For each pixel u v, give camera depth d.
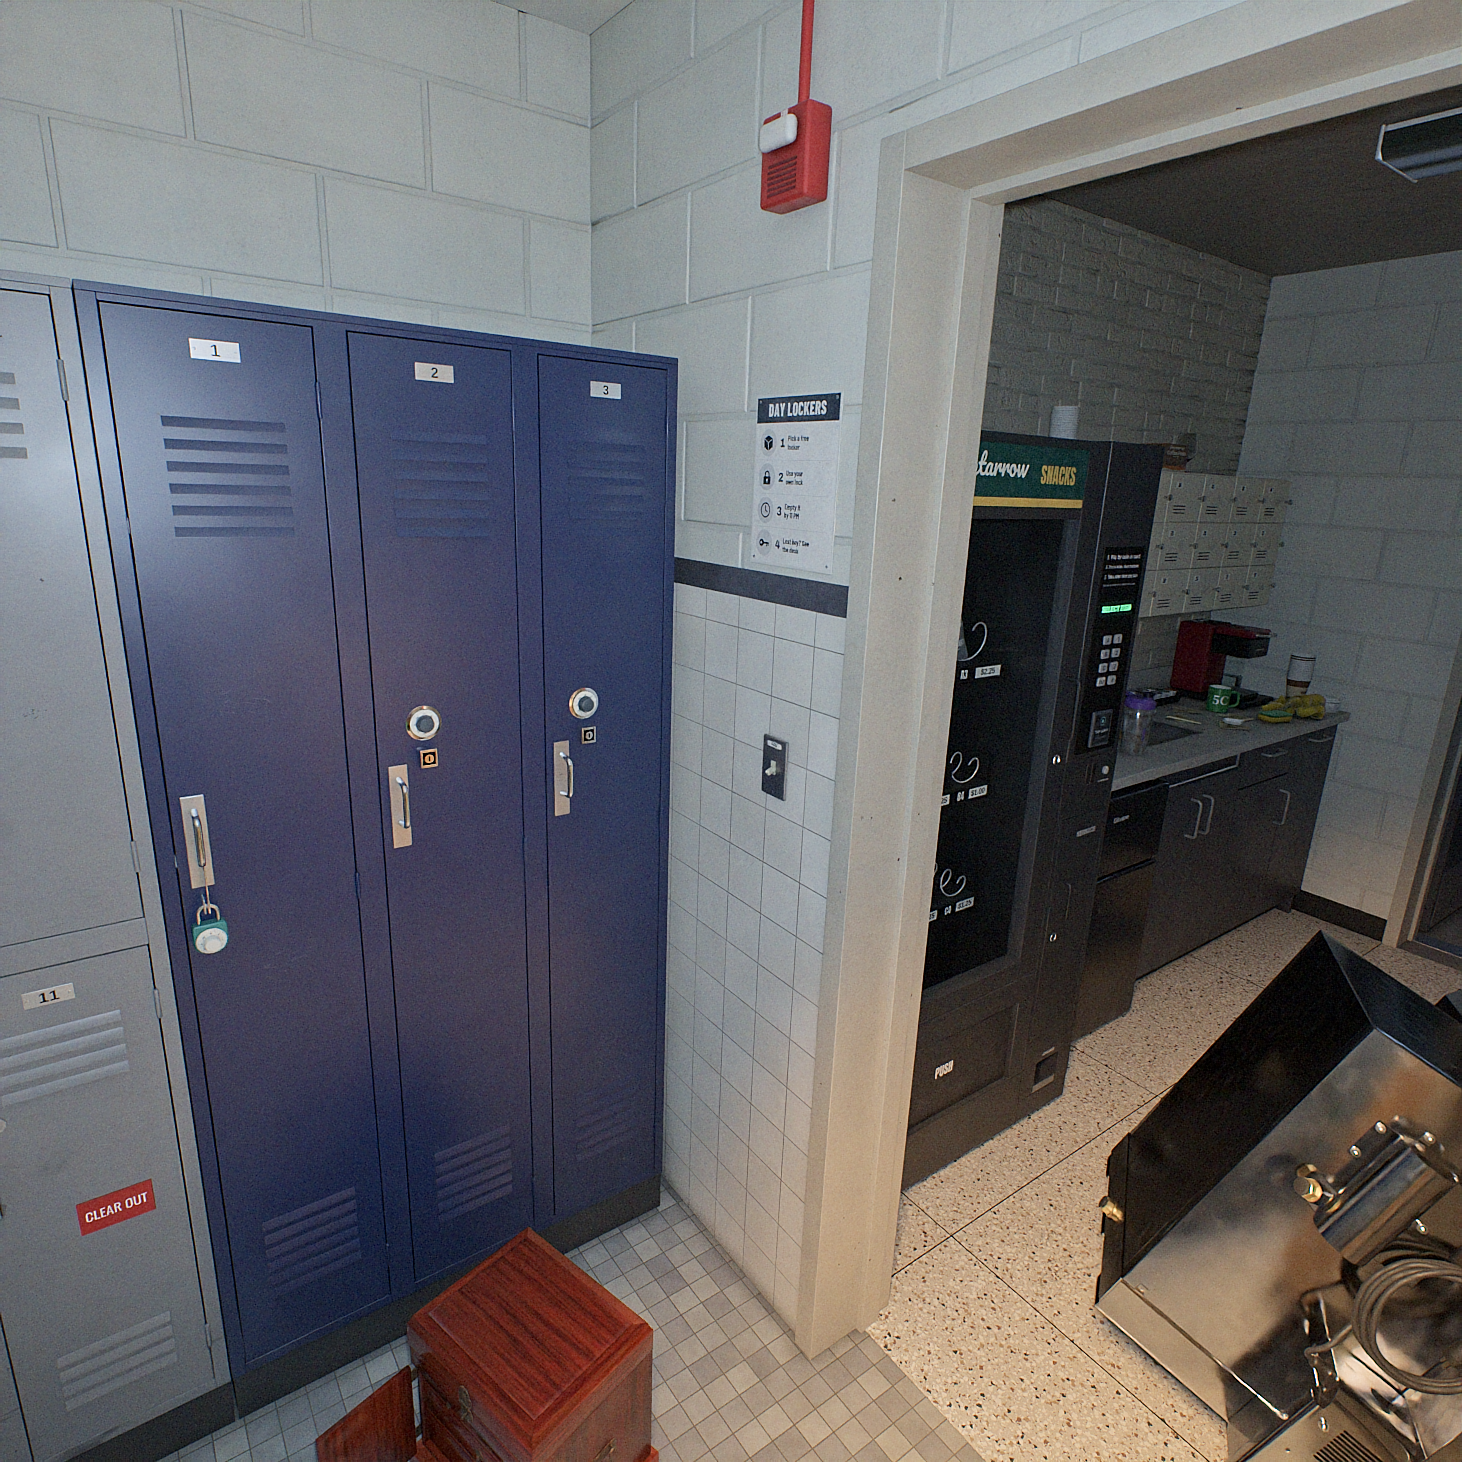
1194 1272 1.555
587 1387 1.394
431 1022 1.694
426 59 1.711
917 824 1.584
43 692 1.225
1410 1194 1.334
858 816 1.509
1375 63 0.891
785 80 1.426
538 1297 1.532
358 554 1.421
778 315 1.510
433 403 1.433
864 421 1.364
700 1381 1.764
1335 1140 1.445
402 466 1.428
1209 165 2.465
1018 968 2.265
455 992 1.709
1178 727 3.248
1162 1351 1.592
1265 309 3.691
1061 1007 2.445
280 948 1.496
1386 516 3.454
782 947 1.731
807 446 1.487
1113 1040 2.921
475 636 1.566
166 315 1.206
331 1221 1.670
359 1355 1.780
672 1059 2.155
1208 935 3.375
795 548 1.545
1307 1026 1.621
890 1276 1.921
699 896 1.957
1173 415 3.488
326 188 1.666
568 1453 1.380
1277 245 3.210
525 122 1.841
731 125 1.545
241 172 1.584
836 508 1.454
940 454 1.414
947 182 1.289
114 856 1.321
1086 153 1.158
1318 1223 1.415
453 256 1.821
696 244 1.669
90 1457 1.514
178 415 1.240
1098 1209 2.228
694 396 1.737
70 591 1.216
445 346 1.424
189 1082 1.461
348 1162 1.662
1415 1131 1.397
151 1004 1.399
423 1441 1.574
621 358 1.603
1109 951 2.828
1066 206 2.854
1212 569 3.442
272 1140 1.566
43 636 1.210
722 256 1.611
